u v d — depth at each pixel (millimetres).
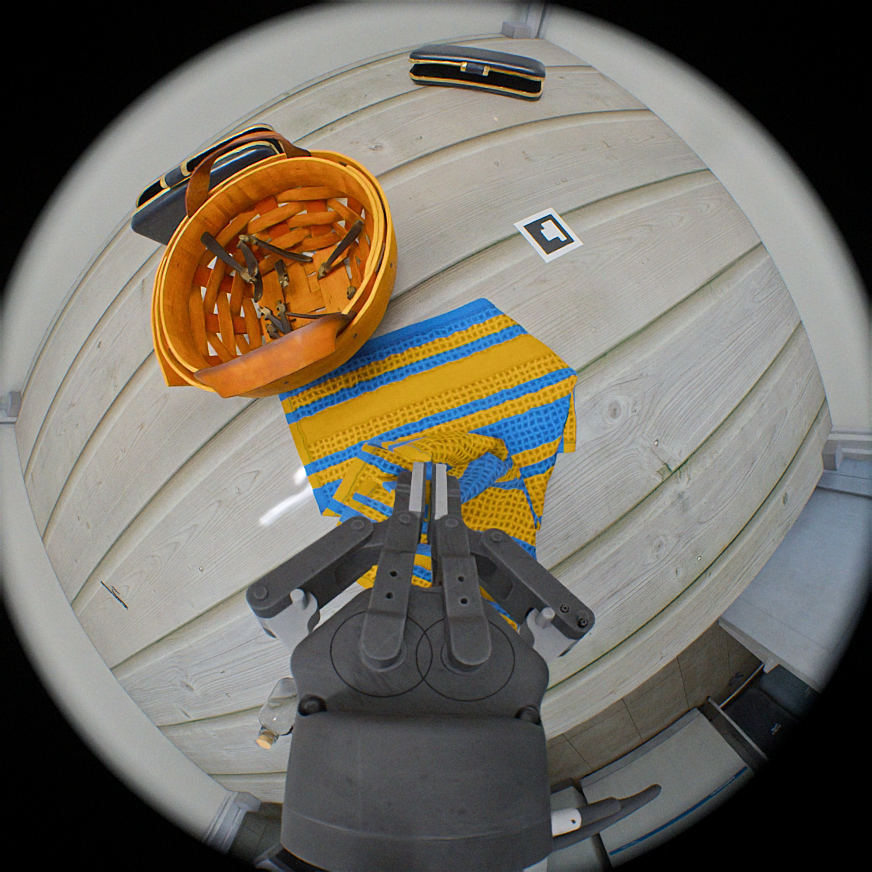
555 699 311
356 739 54
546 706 312
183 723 322
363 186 174
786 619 573
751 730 718
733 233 283
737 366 293
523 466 288
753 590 809
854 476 632
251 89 233
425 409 291
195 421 299
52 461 303
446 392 292
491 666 94
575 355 294
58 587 306
